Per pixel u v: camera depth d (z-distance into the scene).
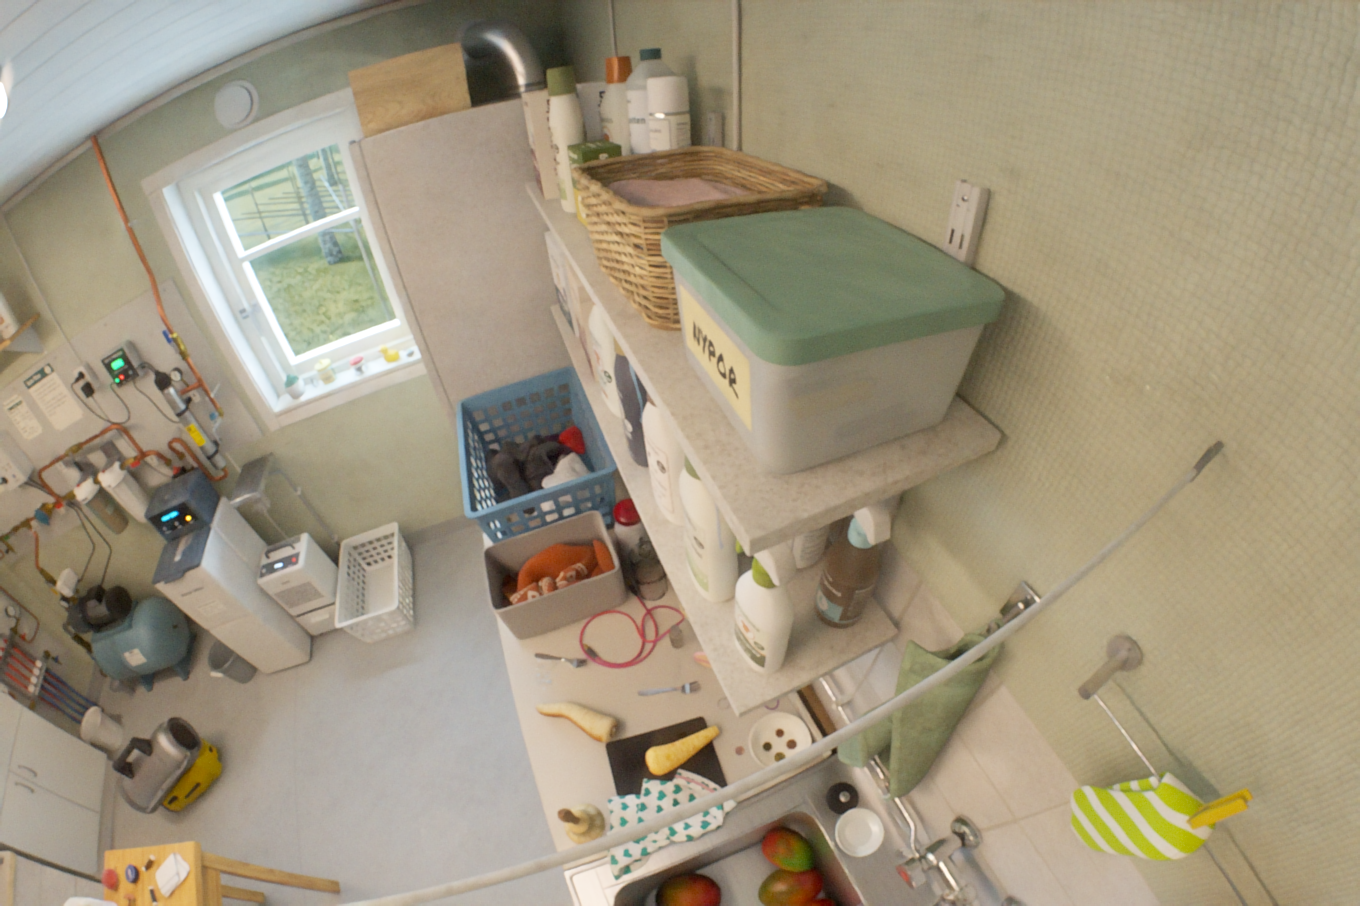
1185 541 0.246
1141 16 0.152
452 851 1.394
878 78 0.357
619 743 0.927
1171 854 0.200
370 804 1.474
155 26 0.361
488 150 0.990
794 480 0.338
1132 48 0.168
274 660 1.762
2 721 0.661
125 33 0.309
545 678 1.029
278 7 0.619
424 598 2.174
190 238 1.099
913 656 0.488
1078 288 0.276
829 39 0.383
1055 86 0.225
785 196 0.415
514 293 1.262
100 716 1.280
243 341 1.440
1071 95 0.219
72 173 0.665
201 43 0.572
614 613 1.148
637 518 1.109
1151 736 0.287
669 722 0.962
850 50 0.368
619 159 0.566
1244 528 0.204
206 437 1.420
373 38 1.018
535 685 1.016
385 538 2.284
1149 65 0.165
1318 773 0.147
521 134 0.999
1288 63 0.096
